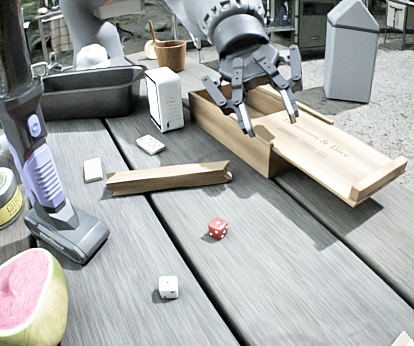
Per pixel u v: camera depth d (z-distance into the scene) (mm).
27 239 348
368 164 365
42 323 202
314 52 3711
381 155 380
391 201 379
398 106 2431
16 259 267
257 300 282
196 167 419
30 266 253
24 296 224
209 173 411
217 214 378
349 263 308
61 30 2002
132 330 260
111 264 321
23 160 271
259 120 460
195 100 530
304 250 327
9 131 256
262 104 568
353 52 2222
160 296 290
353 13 2044
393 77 3058
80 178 445
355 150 390
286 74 3000
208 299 288
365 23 2064
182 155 481
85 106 579
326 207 378
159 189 412
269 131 433
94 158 486
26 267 252
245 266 315
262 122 454
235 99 395
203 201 397
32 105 250
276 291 289
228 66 422
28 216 320
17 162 280
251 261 320
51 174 295
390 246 320
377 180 316
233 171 444
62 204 319
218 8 425
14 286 233
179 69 788
